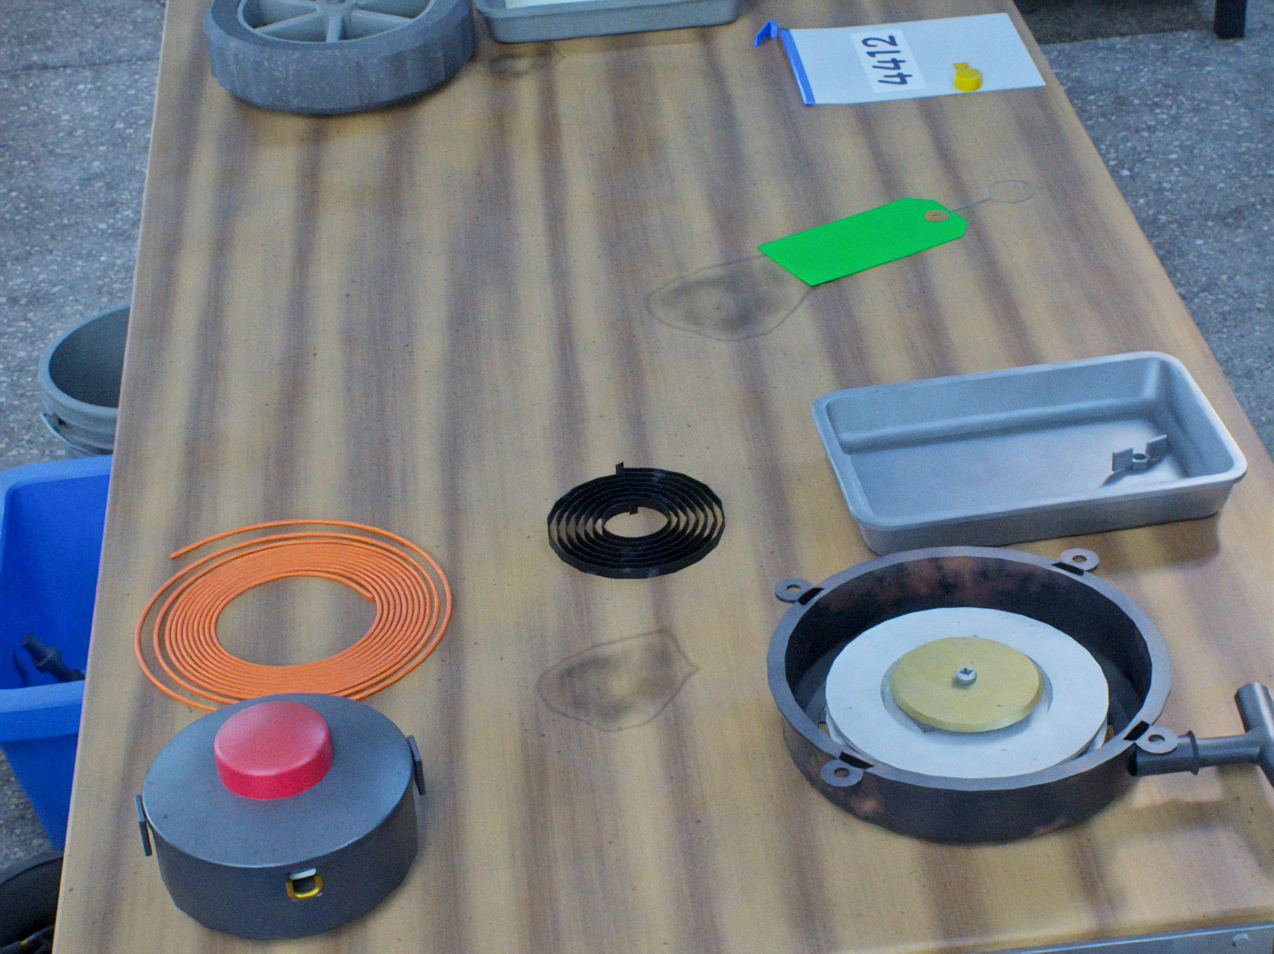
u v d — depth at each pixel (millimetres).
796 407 1414
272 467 1393
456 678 1231
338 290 1551
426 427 1418
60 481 2572
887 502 1327
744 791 1152
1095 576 1200
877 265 1539
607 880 1108
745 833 1128
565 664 1235
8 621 2464
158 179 1686
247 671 1241
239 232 1619
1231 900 1078
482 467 1382
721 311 1505
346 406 1441
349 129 1733
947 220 1580
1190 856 1101
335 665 1241
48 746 2320
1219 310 3146
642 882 1106
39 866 2189
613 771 1168
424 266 1570
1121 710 1181
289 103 1731
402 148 1705
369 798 1076
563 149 1691
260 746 1073
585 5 1809
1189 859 1100
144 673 1247
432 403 1438
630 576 1289
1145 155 3494
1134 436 1365
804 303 1508
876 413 1372
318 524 1345
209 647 1259
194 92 1794
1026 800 1093
